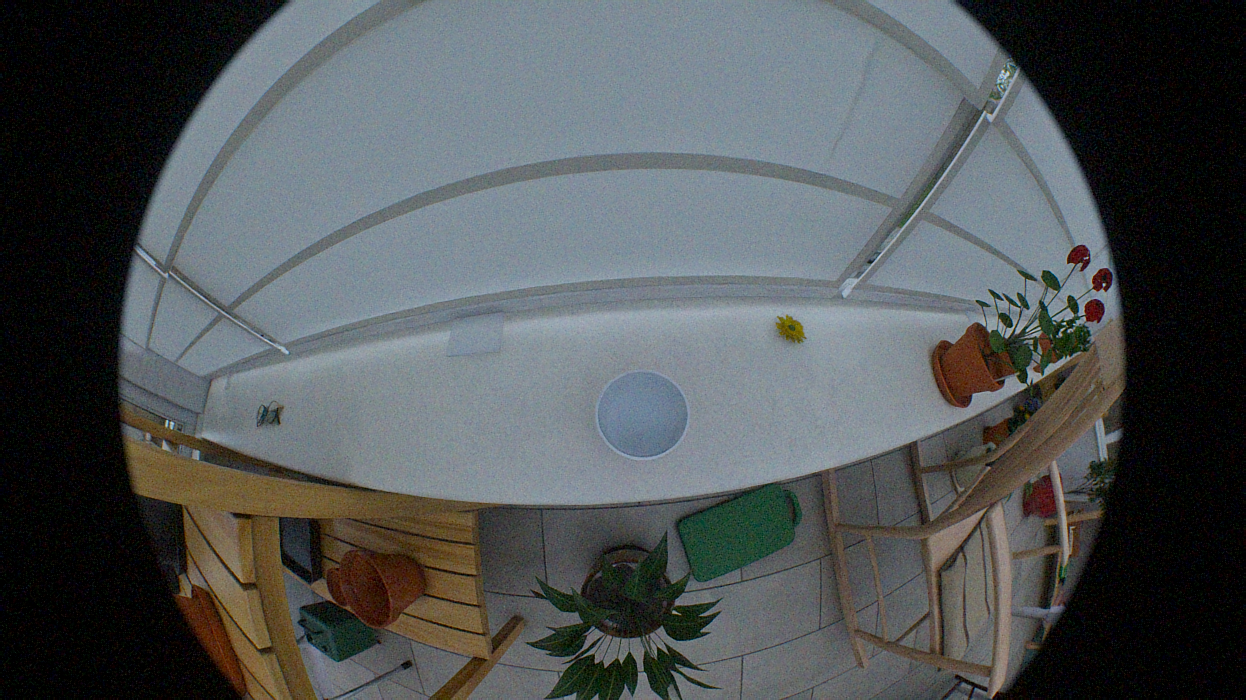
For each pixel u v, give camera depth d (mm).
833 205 182
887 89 72
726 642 608
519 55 83
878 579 469
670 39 81
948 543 332
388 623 299
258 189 76
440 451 282
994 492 197
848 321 335
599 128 135
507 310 307
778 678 518
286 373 329
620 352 322
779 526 721
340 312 254
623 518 787
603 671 318
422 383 314
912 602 537
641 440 277
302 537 462
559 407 300
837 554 661
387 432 289
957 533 335
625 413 288
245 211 81
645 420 285
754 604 655
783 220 206
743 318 337
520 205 186
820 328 331
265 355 290
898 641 325
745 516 742
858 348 319
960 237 168
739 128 132
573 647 390
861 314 340
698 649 605
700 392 303
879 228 194
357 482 263
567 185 175
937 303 303
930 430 267
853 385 299
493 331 297
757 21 62
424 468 274
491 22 61
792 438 279
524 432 290
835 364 311
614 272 271
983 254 176
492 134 128
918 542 643
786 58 80
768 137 135
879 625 533
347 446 281
